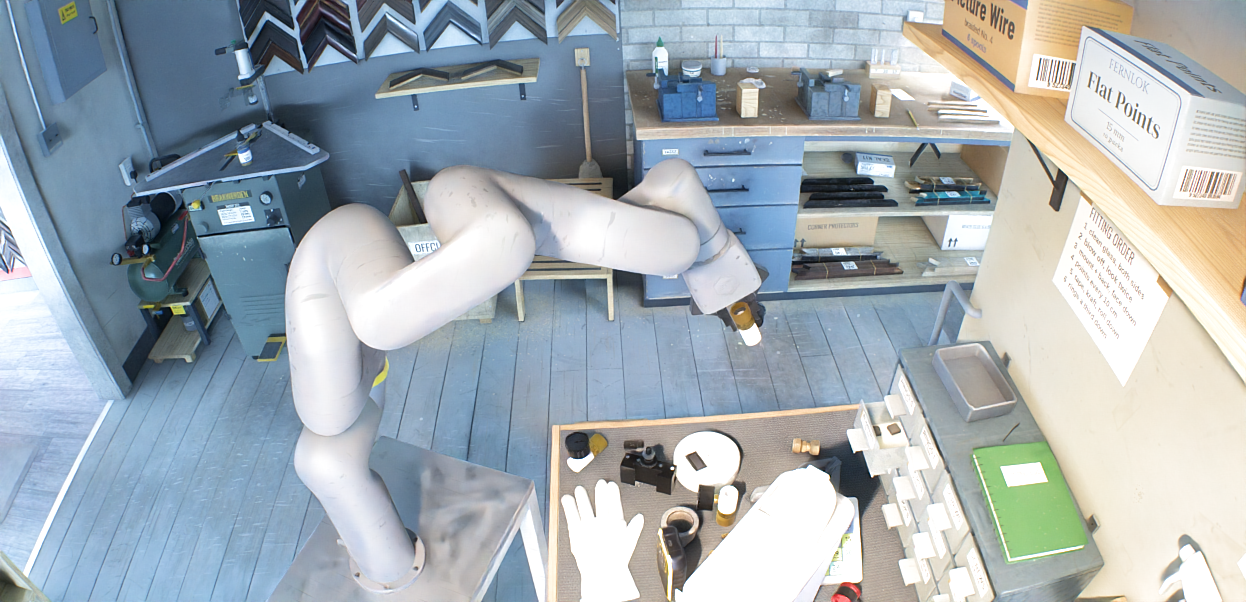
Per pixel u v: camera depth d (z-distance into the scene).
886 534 1.019
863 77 2.742
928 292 2.935
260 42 2.652
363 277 0.622
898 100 2.535
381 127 2.989
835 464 1.108
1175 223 0.398
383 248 0.647
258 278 2.541
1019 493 0.759
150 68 2.700
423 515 1.083
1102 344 0.706
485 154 3.095
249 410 2.586
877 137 2.407
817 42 2.766
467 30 2.692
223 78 2.777
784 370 2.616
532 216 0.725
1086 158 0.480
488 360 2.762
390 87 2.630
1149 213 0.409
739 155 2.401
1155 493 0.583
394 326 0.627
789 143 2.407
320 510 2.196
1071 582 0.680
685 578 0.925
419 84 2.665
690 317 2.899
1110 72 0.456
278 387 2.689
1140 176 0.439
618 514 1.090
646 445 1.213
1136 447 0.629
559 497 1.135
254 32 2.646
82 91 2.325
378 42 2.699
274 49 2.683
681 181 0.862
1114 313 0.679
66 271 2.268
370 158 3.083
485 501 1.103
